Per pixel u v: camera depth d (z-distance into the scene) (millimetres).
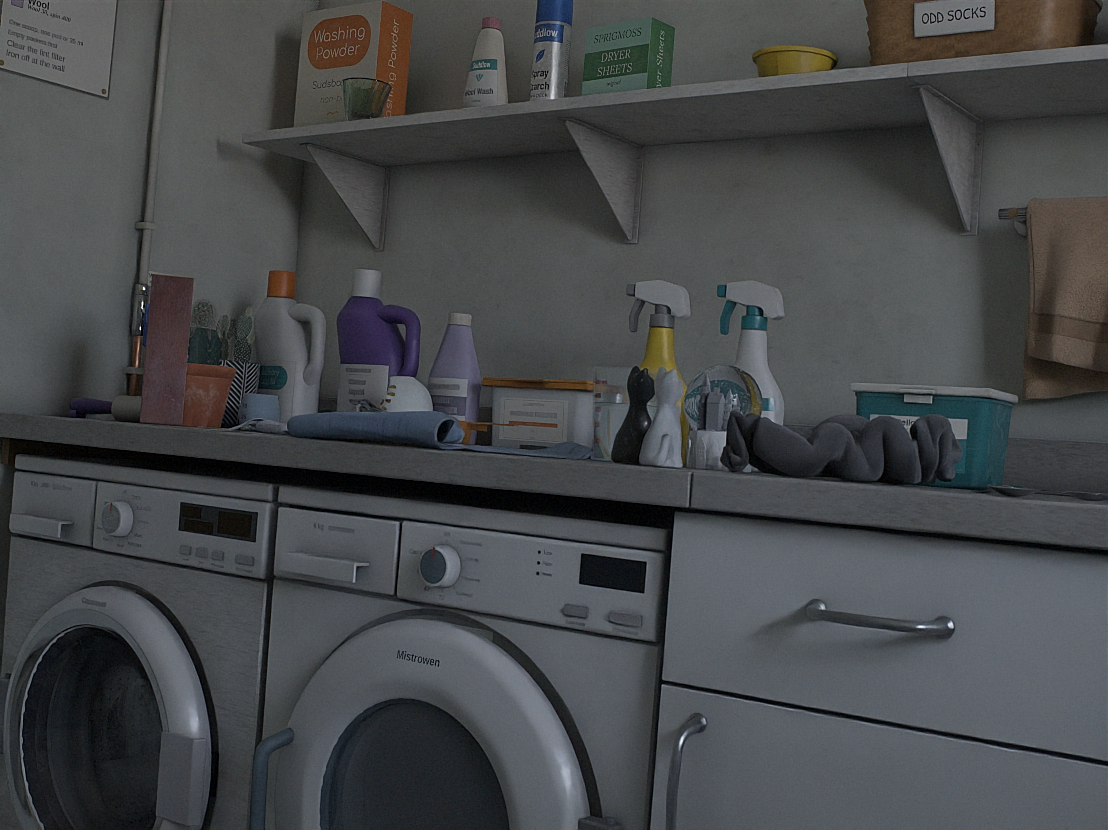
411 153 2451
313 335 2358
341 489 1832
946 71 1699
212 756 1887
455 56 2507
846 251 2032
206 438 1878
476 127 2208
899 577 1305
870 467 1503
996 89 1753
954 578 1273
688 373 2178
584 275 2308
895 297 1983
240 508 1865
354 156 2509
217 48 2538
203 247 2537
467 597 1624
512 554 1588
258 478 1979
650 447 1546
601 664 1515
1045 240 1774
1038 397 1807
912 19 1762
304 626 1788
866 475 1503
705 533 1431
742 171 2143
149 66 2421
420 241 2529
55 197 2287
